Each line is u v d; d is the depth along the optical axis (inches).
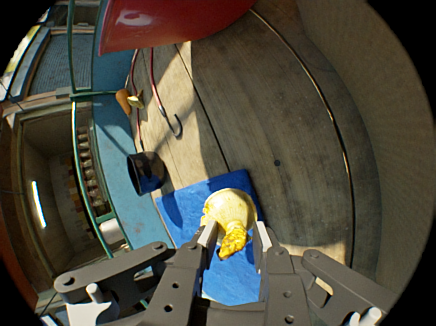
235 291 10.83
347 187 3.44
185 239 15.12
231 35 4.82
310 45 2.85
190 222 12.45
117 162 17.96
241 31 4.40
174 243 19.85
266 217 6.55
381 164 2.03
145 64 12.24
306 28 2.25
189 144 9.57
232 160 7.25
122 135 19.38
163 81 10.07
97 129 16.45
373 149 2.39
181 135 10.01
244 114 5.98
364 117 2.31
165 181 14.56
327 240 4.24
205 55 6.34
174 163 12.00
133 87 15.55
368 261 2.54
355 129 2.83
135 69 14.81
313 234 4.76
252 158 6.34
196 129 8.62
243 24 4.15
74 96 13.49
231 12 2.92
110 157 17.32
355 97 2.32
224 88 6.27
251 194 6.28
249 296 9.15
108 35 1.99
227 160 7.50
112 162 17.40
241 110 6.02
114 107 19.05
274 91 4.64
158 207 18.82
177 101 9.32
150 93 12.42
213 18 3.03
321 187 4.26
